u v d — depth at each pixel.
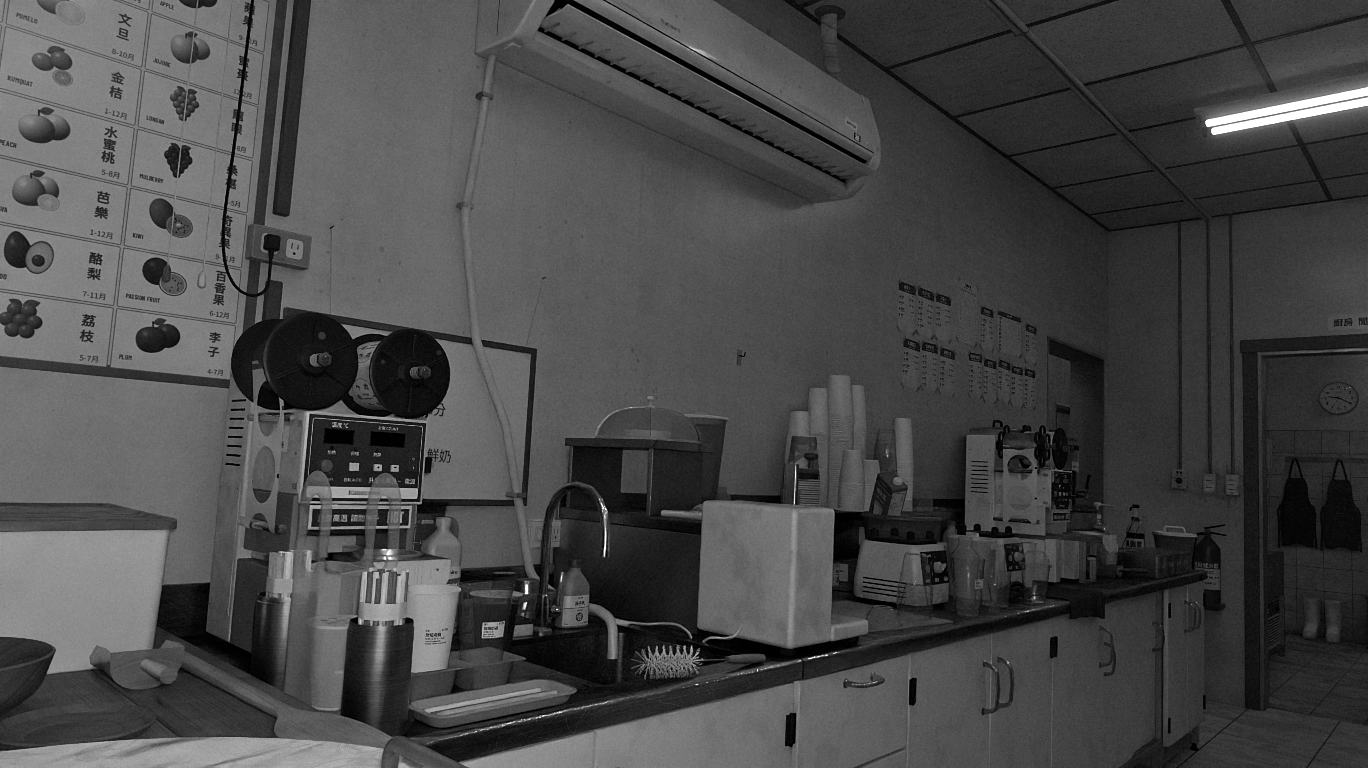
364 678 1.112
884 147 3.665
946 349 4.025
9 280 1.482
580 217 2.428
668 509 2.152
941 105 3.992
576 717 1.315
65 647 1.166
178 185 1.681
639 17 2.222
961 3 3.125
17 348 1.488
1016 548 3.065
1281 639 6.672
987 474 3.442
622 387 2.526
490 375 2.139
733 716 1.600
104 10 1.596
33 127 1.512
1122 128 4.083
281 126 1.824
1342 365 7.760
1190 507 5.301
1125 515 5.548
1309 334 4.977
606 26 2.115
